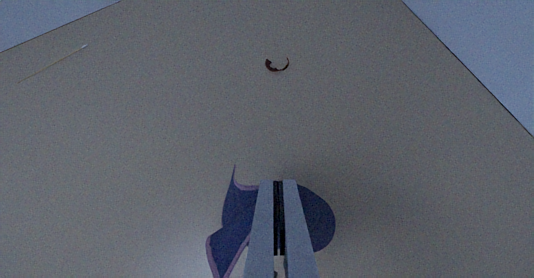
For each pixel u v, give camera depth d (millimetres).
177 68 564
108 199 480
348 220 448
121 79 562
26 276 444
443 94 515
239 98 534
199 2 621
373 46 559
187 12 613
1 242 464
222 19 601
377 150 485
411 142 487
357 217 449
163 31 599
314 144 495
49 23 602
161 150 506
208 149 502
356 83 532
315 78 540
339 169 477
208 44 581
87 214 473
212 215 462
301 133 503
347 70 543
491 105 503
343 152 487
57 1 574
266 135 505
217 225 456
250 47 573
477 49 495
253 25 592
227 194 314
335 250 434
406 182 464
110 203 477
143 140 514
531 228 430
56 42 604
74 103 549
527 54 427
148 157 503
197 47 580
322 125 506
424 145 484
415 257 425
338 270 424
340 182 470
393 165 475
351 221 448
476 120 495
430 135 490
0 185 499
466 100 509
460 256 422
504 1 421
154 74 562
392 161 477
